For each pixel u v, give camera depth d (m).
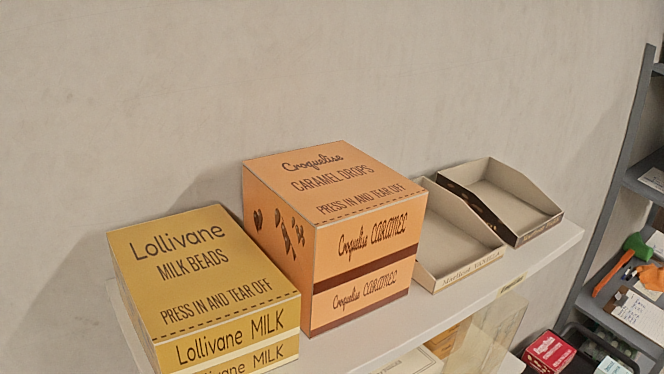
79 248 0.424
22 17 0.306
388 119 0.601
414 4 0.545
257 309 0.332
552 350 1.272
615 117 1.120
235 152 0.490
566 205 1.115
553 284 1.334
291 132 0.522
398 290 0.458
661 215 2.865
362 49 0.529
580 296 1.532
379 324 0.433
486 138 0.753
